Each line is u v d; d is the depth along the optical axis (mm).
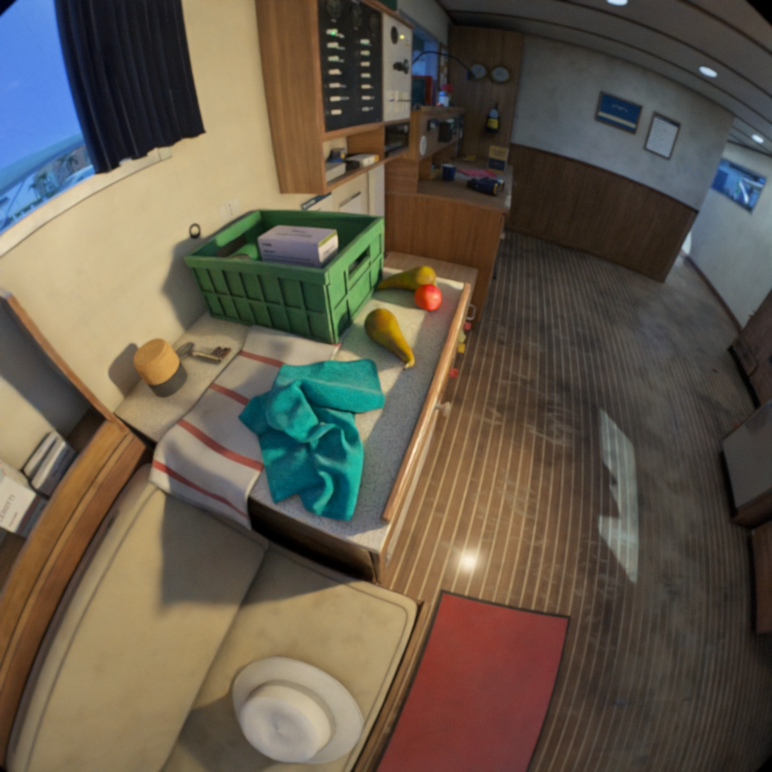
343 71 548
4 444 264
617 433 1416
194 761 322
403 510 802
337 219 624
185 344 581
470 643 879
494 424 1476
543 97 1832
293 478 396
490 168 1813
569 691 708
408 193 1399
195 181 495
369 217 598
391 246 1675
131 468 410
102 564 306
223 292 571
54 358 254
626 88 1409
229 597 550
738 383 1642
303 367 534
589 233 2630
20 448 294
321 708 415
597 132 1856
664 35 551
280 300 525
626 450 1348
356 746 402
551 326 1960
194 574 465
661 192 1932
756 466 888
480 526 1169
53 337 330
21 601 194
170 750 319
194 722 393
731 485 1094
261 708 375
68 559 288
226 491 408
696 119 1235
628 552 1026
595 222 2514
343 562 715
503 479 1295
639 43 811
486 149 2110
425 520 1194
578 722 616
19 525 245
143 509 375
